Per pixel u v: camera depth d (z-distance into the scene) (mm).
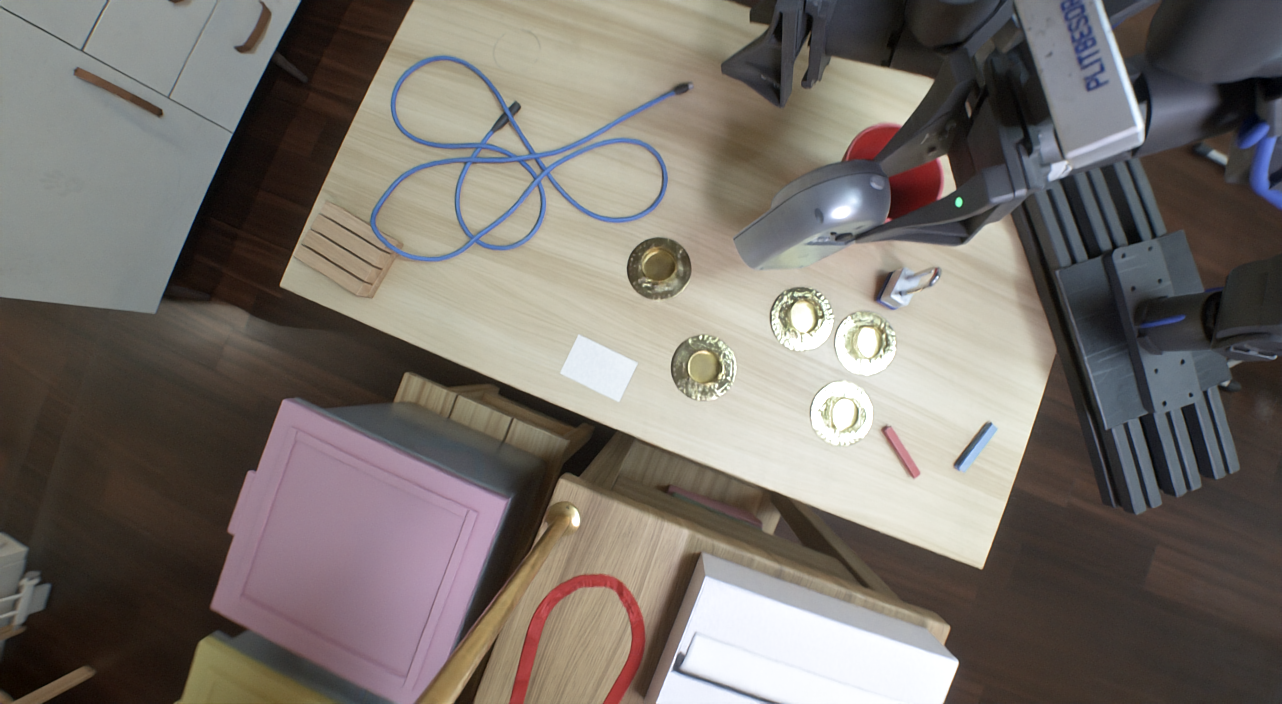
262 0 970
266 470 512
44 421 1163
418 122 469
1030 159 190
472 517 505
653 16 476
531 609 401
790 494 446
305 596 503
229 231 1195
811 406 450
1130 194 423
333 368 1172
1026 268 460
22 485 1151
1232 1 128
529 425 768
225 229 1196
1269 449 1158
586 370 452
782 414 451
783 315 455
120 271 903
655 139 467
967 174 251
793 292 456
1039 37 154
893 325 456
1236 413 1164
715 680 356
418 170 464
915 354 454
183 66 877
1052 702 1118
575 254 460
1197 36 144
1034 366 453
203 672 496
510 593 254
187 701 494
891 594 475
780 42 297
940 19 223
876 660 349
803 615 352
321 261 434
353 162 466
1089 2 140
